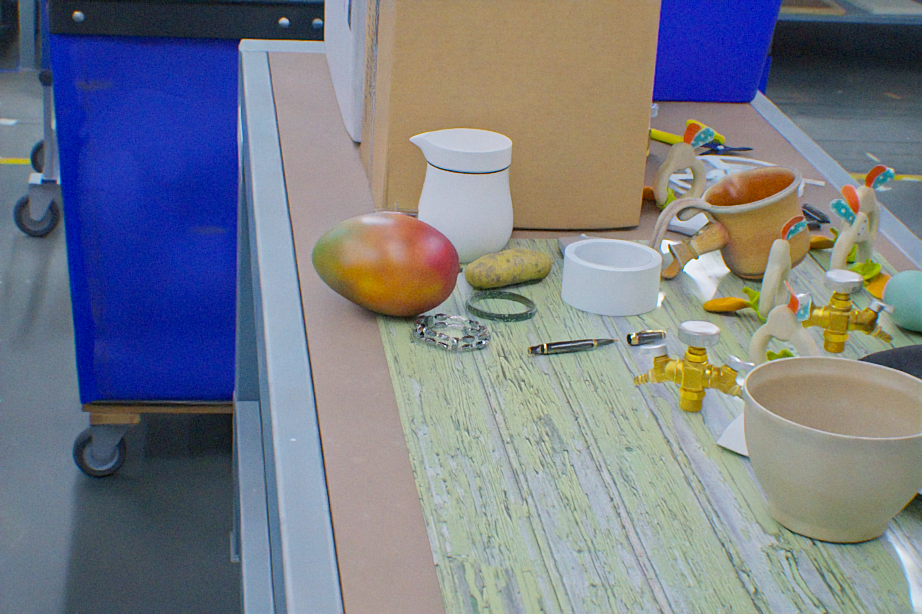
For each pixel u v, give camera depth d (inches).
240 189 118.08
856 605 54.41
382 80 83.90
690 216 79.13
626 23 81.87
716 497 60.53
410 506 58.81
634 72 82.71
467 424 64.76
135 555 127.03
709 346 65.58
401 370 68.91
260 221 84.32
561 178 84.10
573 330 73.68
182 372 133.50
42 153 203.53
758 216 78.21
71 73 123.90
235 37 123.61
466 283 78.01
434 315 74.35
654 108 94.69
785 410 61.06
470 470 61.37
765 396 60.40
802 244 79.35
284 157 93.80
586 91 82.70
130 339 131.84
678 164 87.72
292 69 110.91
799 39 293.80
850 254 82.80
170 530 130.65
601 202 84.80
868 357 70.49
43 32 177.51
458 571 54.98
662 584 54.94
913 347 70.61
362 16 93.96
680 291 78.58
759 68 108.50
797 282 80.48
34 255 181.42
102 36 123.15
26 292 172.02
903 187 220.19
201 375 133.90
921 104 258.71
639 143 83.96
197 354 133.21
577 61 82.15
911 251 85.61
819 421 61.40
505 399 66.96
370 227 72.56
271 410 65.30
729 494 60.79
